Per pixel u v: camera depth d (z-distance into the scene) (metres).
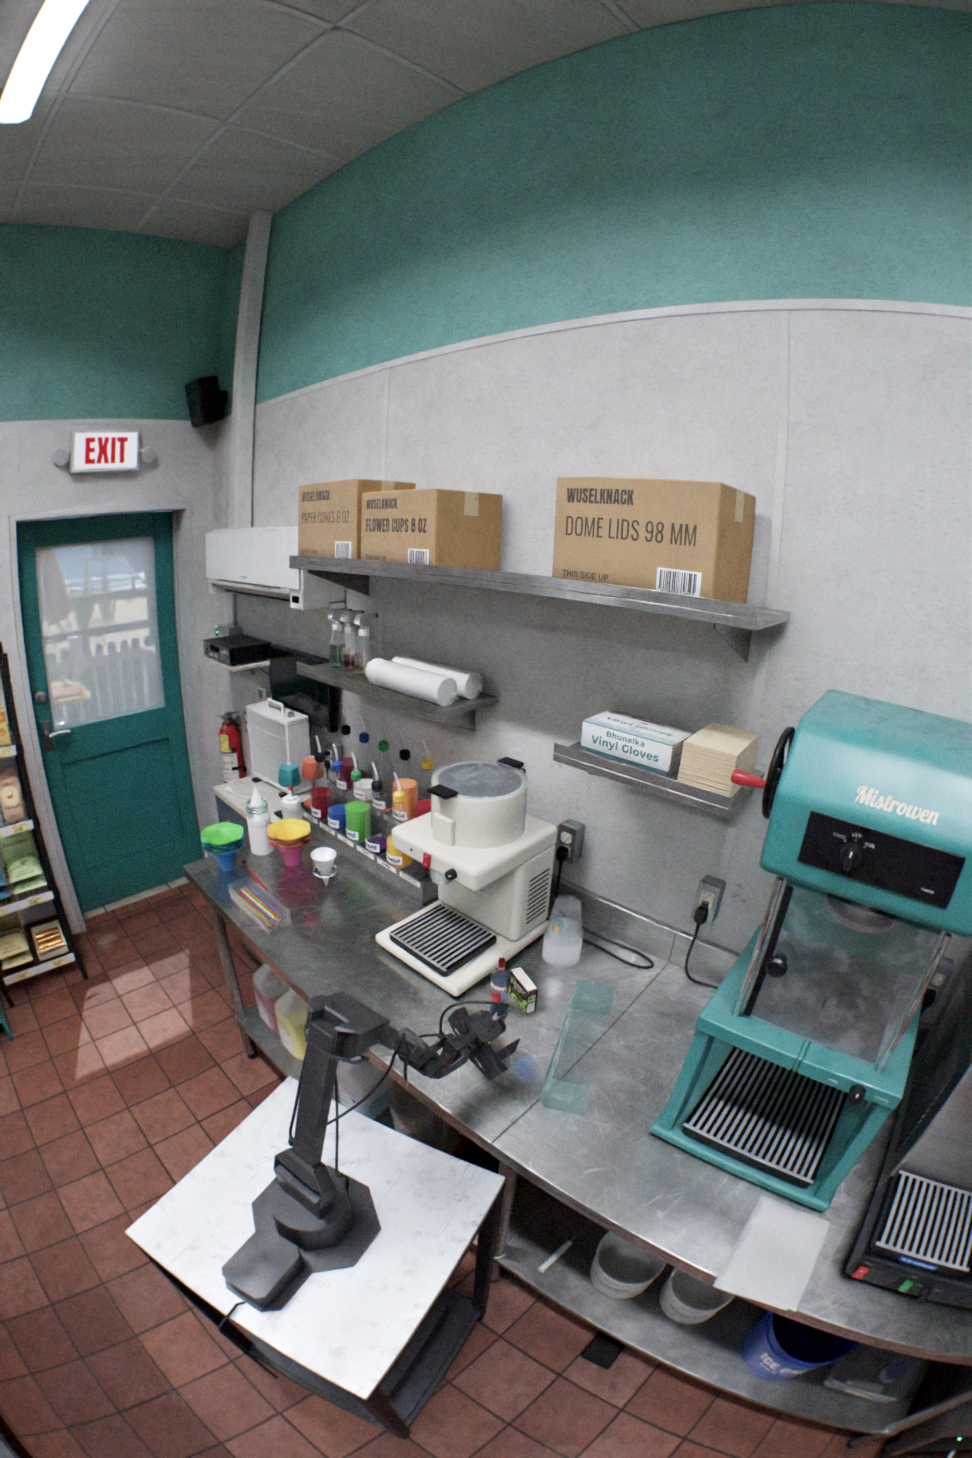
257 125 1.291
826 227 0.821
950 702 0.914
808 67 0.661
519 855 1.336
